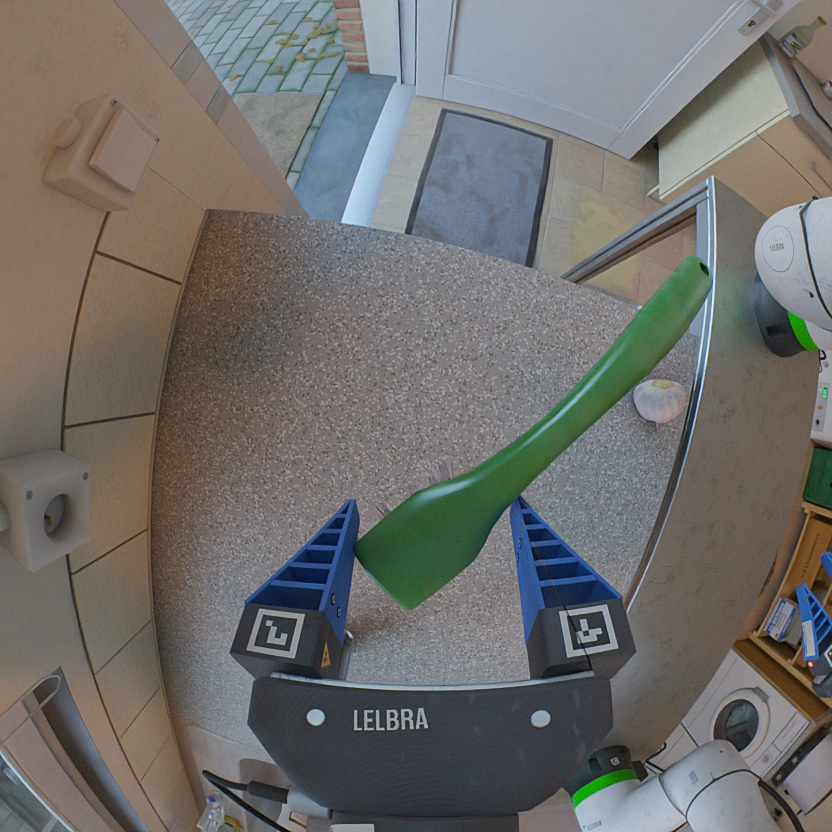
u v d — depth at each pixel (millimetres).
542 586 128
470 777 70
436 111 1179
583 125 1078
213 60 1124
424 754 78
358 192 1213
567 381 387
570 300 379
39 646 190
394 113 1176
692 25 388
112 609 320
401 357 385
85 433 267
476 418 391
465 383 387
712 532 443
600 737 75
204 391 388
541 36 699
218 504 400
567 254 1238
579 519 402
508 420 391
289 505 400
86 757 237
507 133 1183
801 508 1344
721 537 444
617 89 818
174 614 417
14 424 179
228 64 1134
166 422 391
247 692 429
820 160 408
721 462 433
